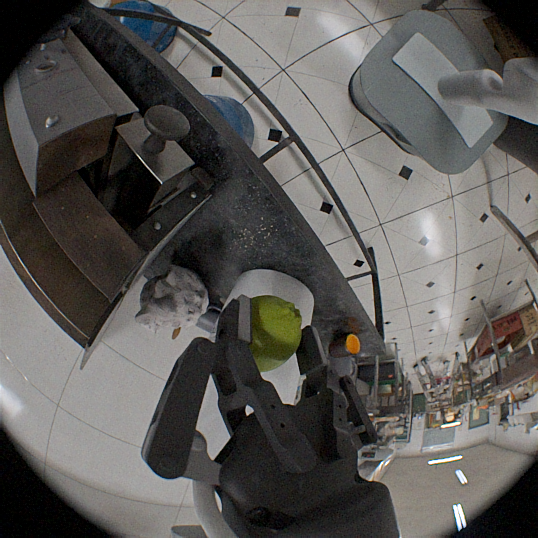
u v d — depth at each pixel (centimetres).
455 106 23.3
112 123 8.6
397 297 125.6
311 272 36.9
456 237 77.6
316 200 91.4
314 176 82.6
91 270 9.2
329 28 31.3
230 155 23.9
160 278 40.4
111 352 43.5
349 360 57.4
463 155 32.2
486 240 68.9
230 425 6.2
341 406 7.9
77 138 6.1
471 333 136.9
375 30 26.2
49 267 7.1
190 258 44.6
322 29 32.4
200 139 22.6
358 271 117.8
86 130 6.5
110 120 8.1
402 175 68.8
